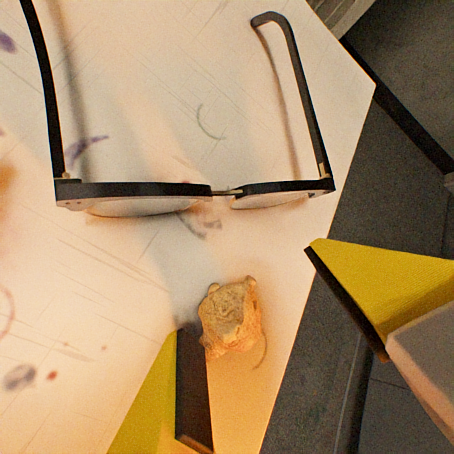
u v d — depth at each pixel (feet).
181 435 0.175
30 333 0.384
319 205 0.688
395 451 3.432
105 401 0.410
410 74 5.691
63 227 0.425
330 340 4.487
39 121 0.436
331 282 0.189
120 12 0.532
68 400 0.391
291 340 0.579
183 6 0.603
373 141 6.015
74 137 0.455
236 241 0.561
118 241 0.457
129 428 0.189
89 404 0.401
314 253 0.217
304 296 0.616
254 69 0.667
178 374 0.212
